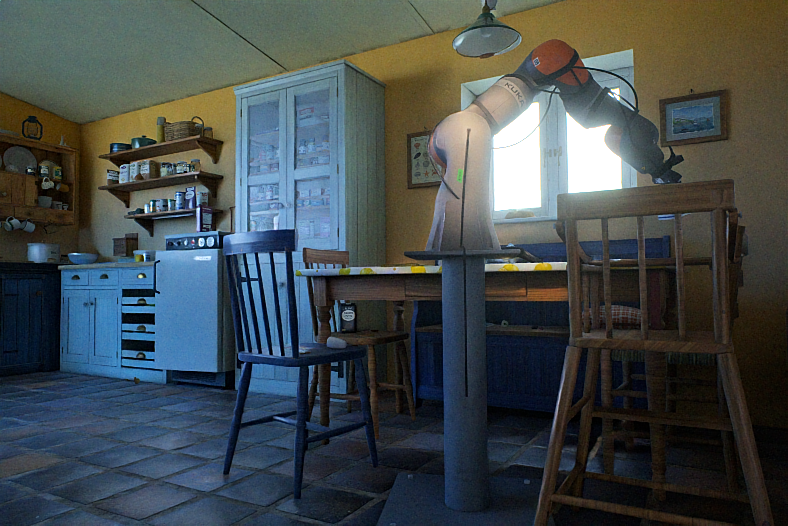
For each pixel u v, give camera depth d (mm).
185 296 3729
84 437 2555
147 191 4954
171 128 4493
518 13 3309
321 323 2419
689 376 2802
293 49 3877
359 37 3677
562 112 3408
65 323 4588
